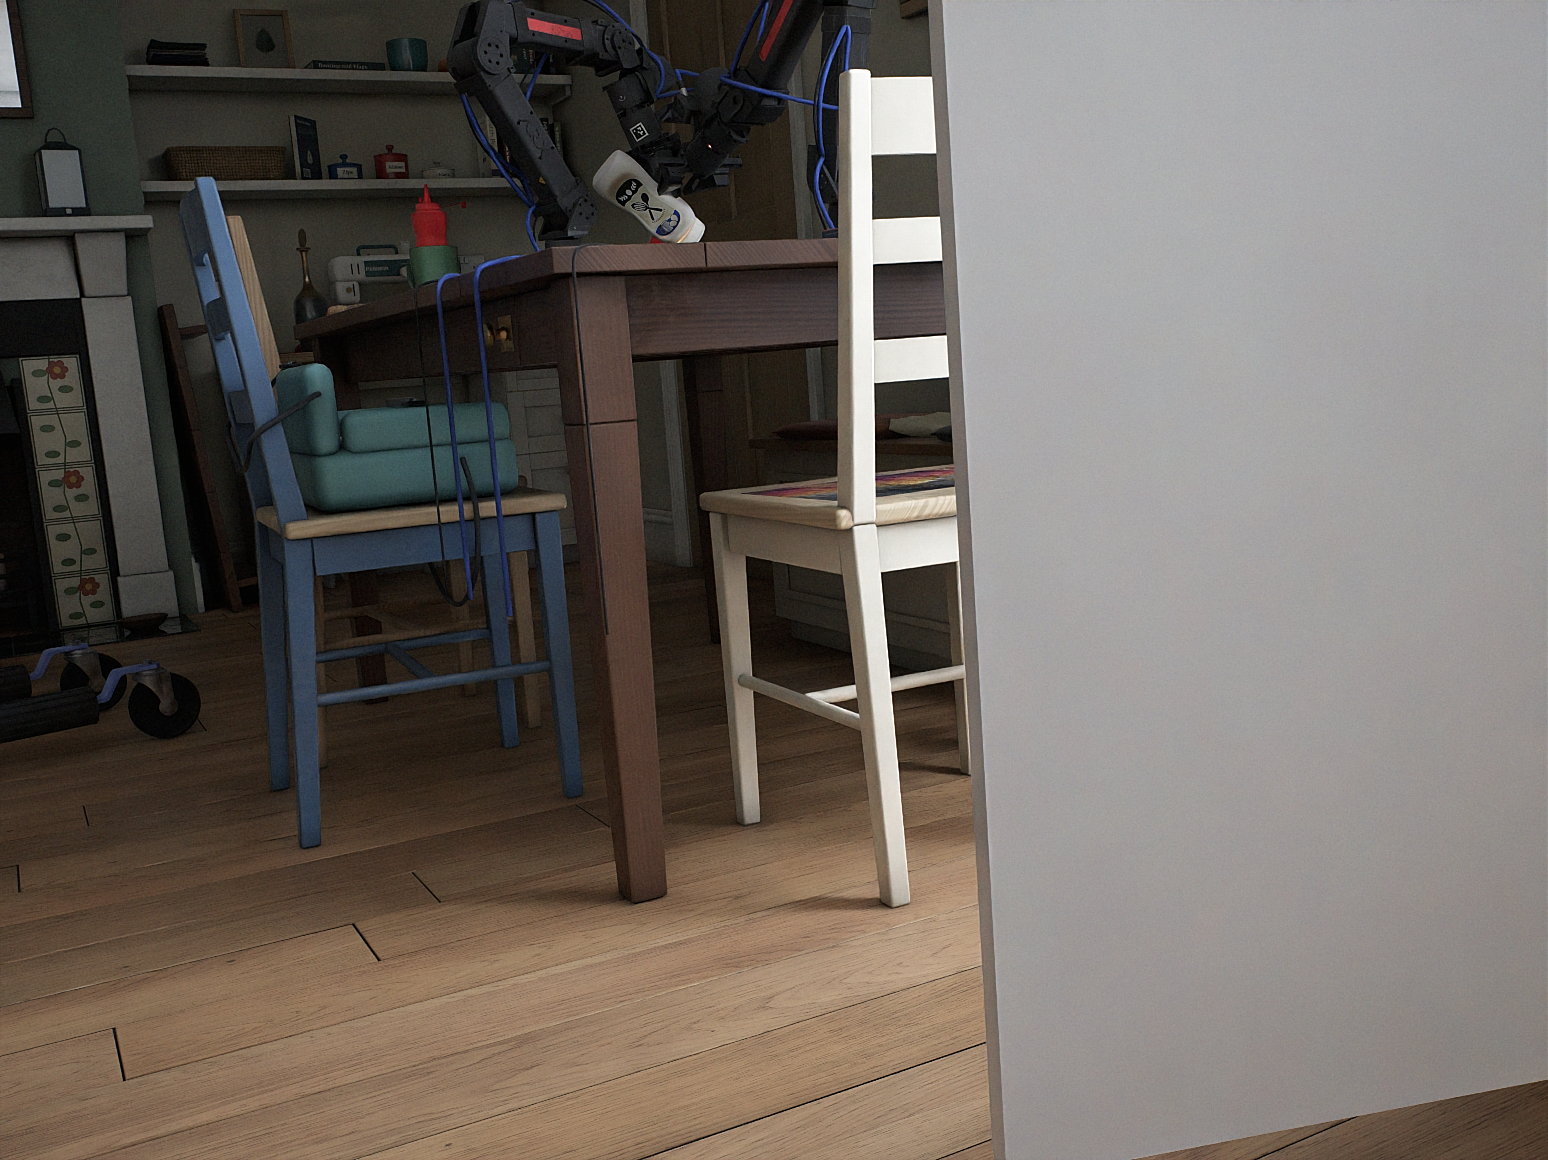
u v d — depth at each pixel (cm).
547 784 226.6
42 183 398.3
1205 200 68.5
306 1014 148.9
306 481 207.8
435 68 492.3
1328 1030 75.8
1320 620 72.6
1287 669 72.6
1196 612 71.1
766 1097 125.2
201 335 466.4
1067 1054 72.9
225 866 198.3
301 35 471.5
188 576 437.8
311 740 201.9
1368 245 70.5
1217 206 68.6
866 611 162.3
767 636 334.7
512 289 178.2
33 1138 127.6
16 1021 152.8
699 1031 138.6
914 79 152.9
